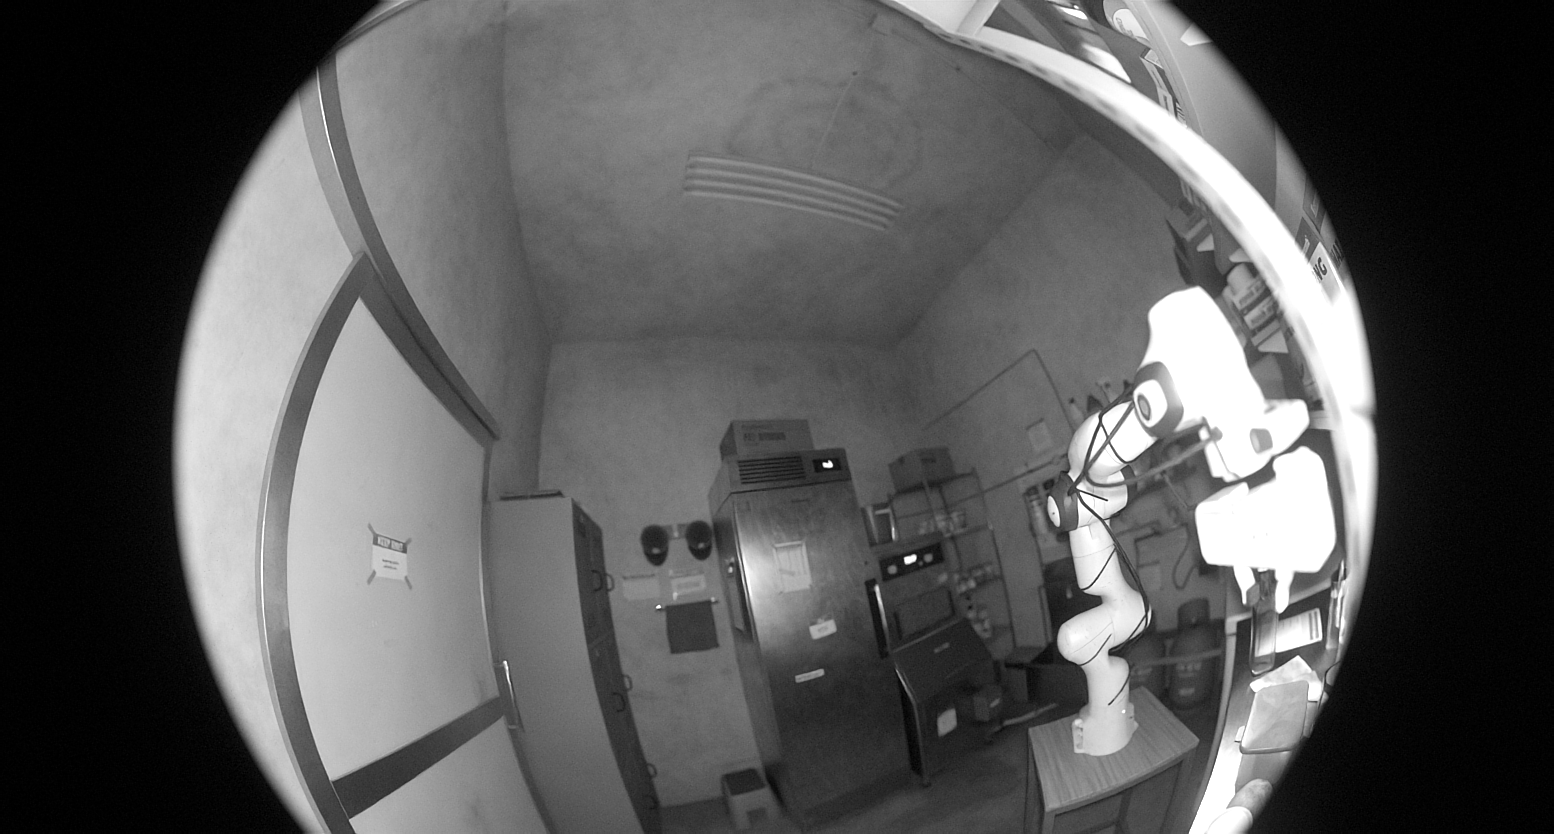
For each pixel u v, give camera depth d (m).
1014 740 1.216
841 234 1.836
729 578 1.562
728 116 1.036
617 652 1.562
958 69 0.741
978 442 2.326
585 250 1.546
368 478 0.396
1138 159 0.537
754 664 1.381
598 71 0.655
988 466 2.249
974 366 2.283
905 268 2.170
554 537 1.120
